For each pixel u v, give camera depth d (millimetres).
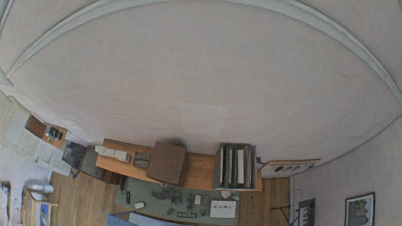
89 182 2067
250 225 1735
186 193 1466
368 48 130
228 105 514
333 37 176
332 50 215
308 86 354
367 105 306
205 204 1387
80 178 2082
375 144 486
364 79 221
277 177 2165
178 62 366
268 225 1689
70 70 391
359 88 264
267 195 2002
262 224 1717
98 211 1771
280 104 462
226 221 1268
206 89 453
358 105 335
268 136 710
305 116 499
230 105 513
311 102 415
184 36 293
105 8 200
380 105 253
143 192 1454
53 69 373
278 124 588
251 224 1743
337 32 158
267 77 367
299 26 206
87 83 466
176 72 401
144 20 254
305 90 373
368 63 158
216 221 1275
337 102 371
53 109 771
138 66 387
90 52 327
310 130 598
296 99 421
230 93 455
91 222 1610
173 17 249
